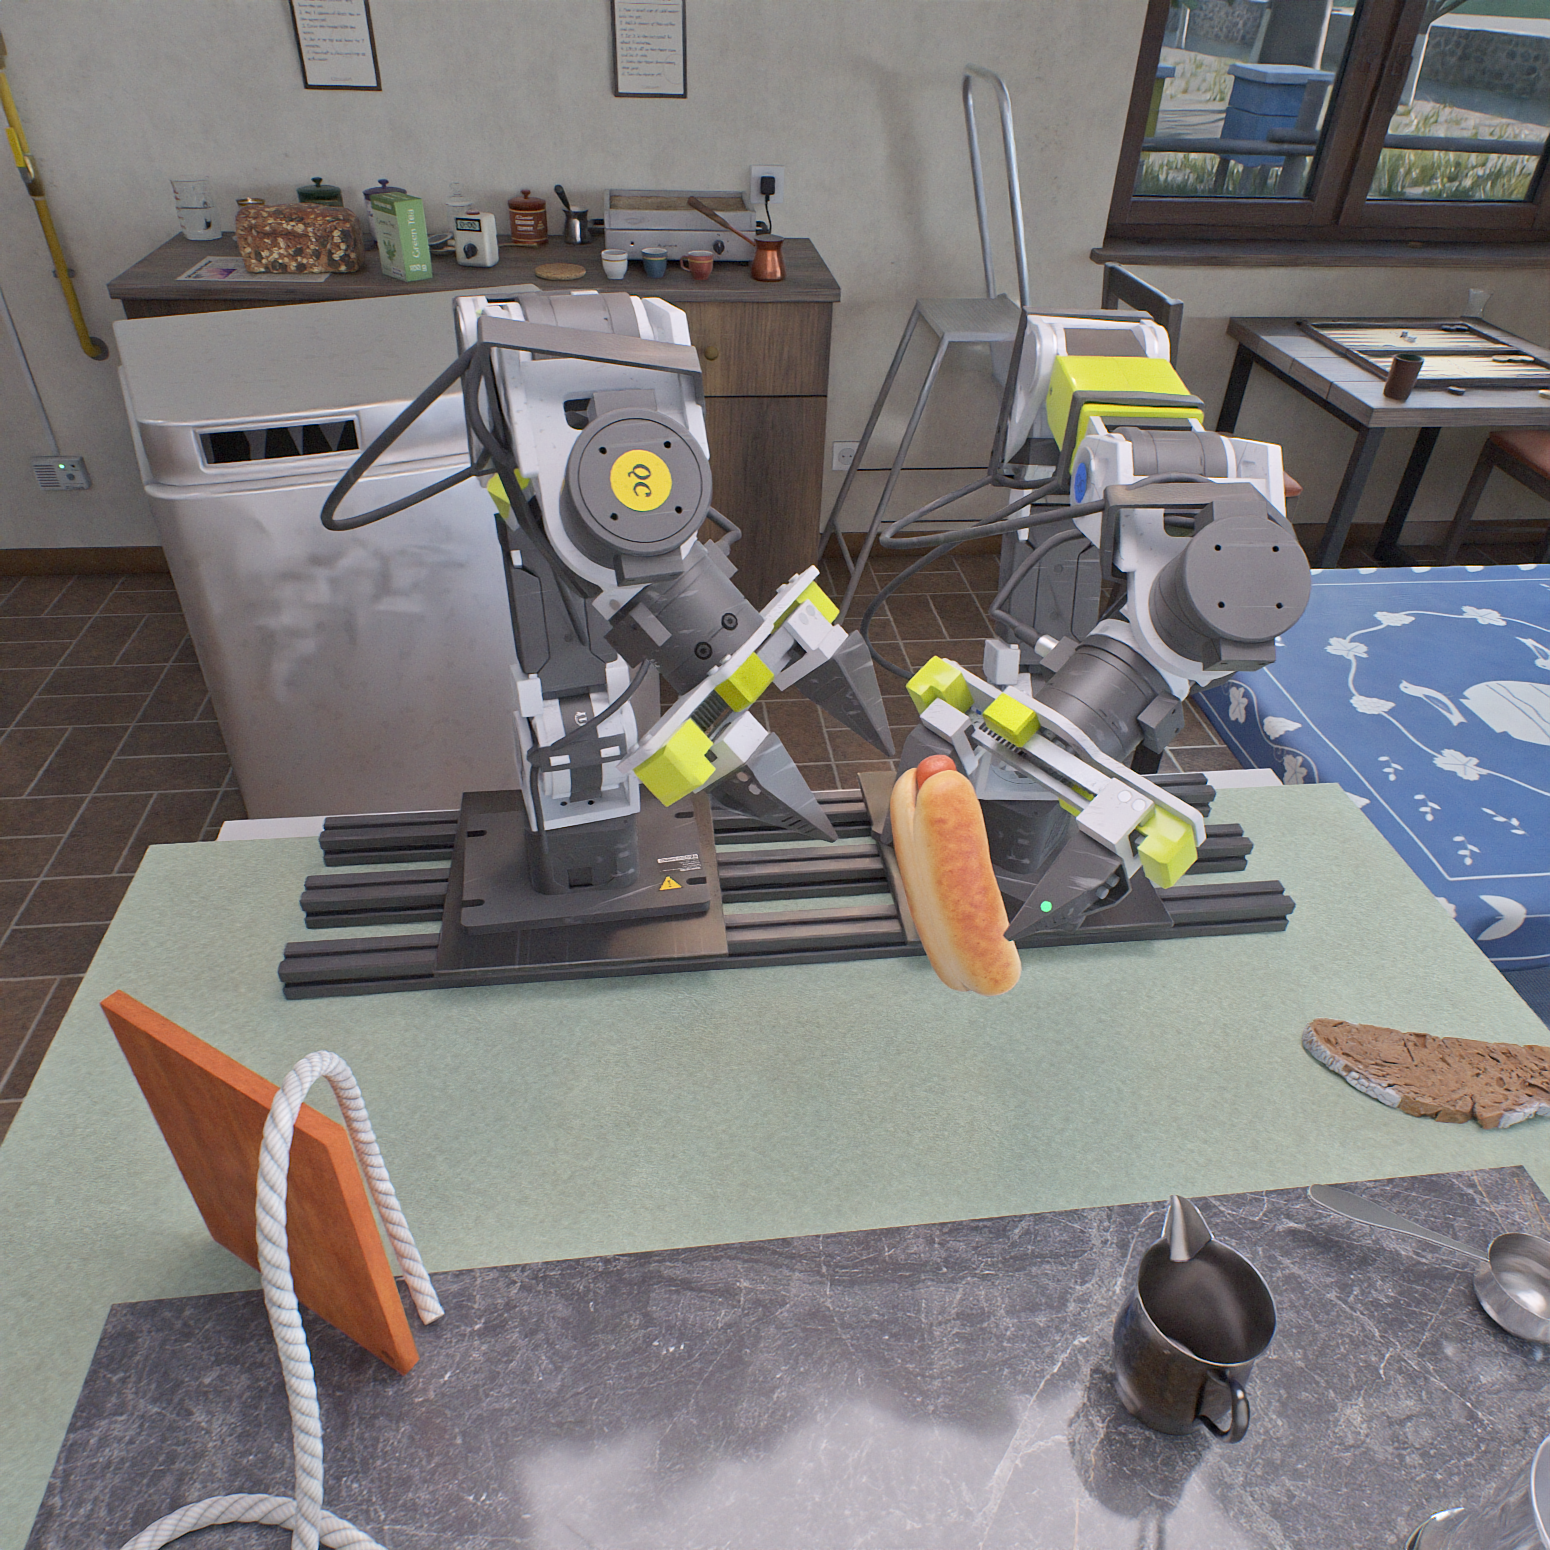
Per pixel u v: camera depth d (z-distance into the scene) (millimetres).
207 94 2560
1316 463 3446
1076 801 542
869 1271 653
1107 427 605
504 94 2628
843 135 2762
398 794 1924
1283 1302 647
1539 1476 503
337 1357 604
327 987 799
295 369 1690
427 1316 612
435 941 812
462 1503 551
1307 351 2843
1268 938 887
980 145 2811
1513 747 1381
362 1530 540
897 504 3362
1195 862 939
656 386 482
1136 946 875
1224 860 942
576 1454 570
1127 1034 804
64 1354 602
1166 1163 720
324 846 902
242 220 2333
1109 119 2810
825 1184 699
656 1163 707
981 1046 791
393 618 1742
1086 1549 544
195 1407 582
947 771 538
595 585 509
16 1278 634
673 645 511
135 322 1853
